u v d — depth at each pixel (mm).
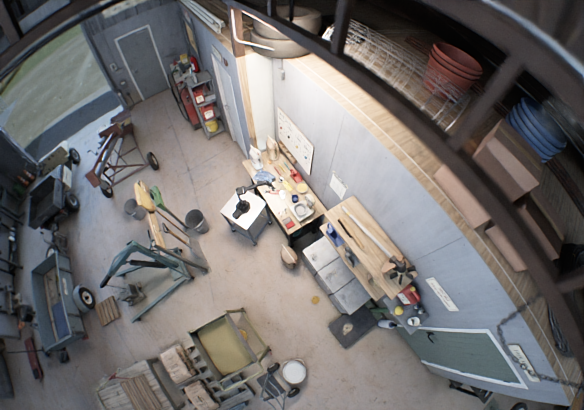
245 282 3128
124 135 4104
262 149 3301
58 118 4361
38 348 1446
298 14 1874
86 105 4724
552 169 1695
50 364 1419
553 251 806
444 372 2205
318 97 1809
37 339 1534
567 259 1000
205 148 4263
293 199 2913
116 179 3639
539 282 457
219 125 4510
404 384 2518
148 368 1891
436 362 2310
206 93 3805
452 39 2160
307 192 2991
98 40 2805
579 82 213
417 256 1712
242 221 2793
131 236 3151
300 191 2931
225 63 2248
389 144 1478
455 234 1251
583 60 314
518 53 301
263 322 2867
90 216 3143
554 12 248
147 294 2744
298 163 2979
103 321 2235
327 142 2070
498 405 2139
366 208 2062
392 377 2581
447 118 1757
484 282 1163
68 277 2114
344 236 1925
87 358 1856
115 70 3682
